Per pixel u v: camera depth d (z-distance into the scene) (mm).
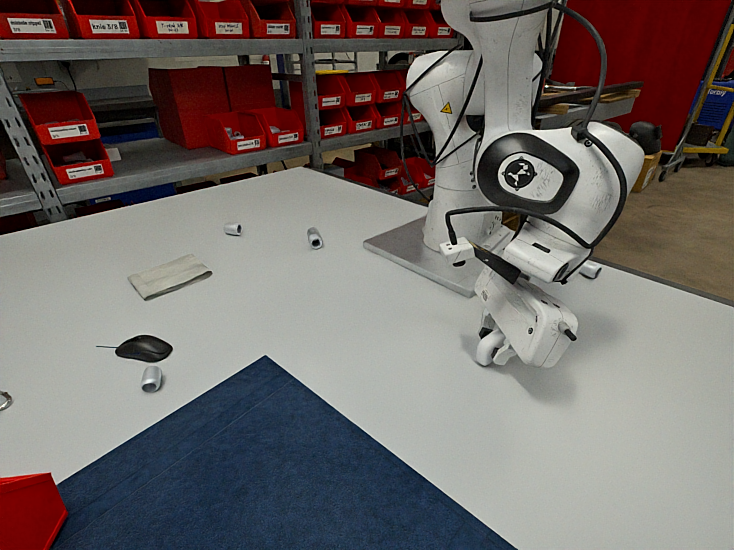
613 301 697
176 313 695
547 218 421
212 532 371
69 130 1113
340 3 1493
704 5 3178
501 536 366
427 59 704
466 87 675
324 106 1623
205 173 1385
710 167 3993
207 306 712
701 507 385
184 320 676
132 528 376
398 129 1910
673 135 3627
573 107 2570
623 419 477
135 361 588
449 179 769
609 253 2400
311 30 1431
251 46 1320
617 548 355
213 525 377
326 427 472
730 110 3826
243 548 358
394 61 8777
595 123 424
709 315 655
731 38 5376
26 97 1186
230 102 1590
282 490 405
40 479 351
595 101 418
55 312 706
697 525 371
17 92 2221
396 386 532
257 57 8010
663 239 2554
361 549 356
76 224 1078
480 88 665
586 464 427
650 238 2571
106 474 425
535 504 391
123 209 1176
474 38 614
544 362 453
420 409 497
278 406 502
